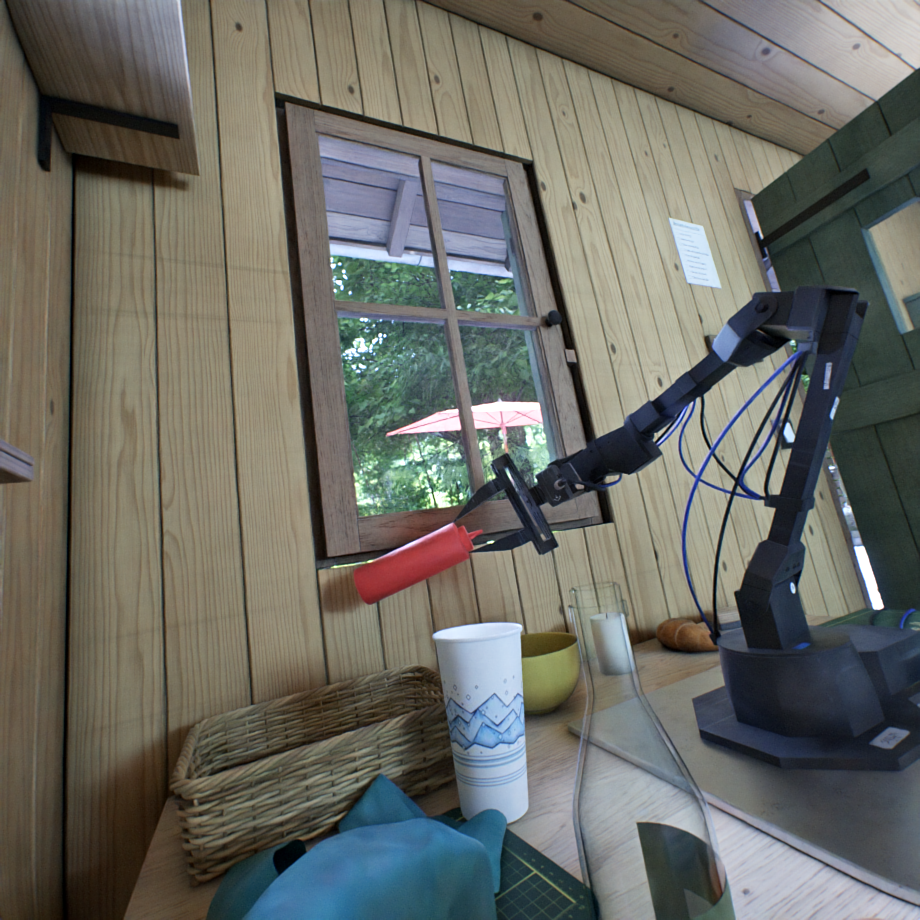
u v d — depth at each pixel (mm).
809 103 1583
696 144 1494
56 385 575
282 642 653
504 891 319
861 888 277
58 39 524
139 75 575
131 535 611
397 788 445
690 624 806
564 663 610
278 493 701
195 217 751
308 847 410
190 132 656
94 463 613
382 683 652
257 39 887
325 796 425
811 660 432
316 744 426
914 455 1189
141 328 677
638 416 600
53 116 606
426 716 469
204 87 816
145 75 576
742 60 1389
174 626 606
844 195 1276
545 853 354
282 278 788
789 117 1629
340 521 729
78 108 596
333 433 759
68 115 602
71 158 687
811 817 333
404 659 717
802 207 1374
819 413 451
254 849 394
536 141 1159
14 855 408
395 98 998
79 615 569
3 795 400
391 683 660
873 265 1242
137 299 685
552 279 1098
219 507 663
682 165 1425
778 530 478
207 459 671
